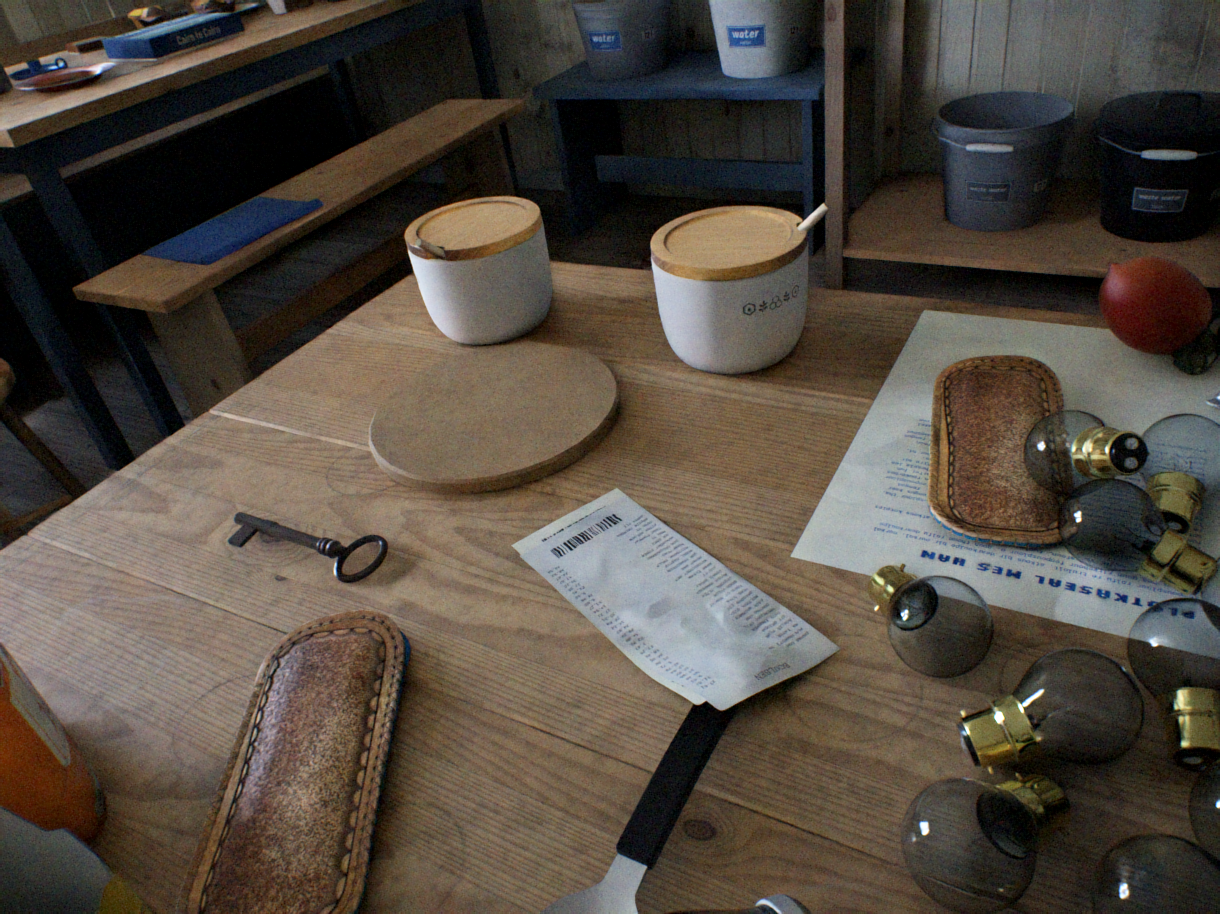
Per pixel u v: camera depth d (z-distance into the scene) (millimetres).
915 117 2563
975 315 680
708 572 493
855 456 560
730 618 463
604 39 2512
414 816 395
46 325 1885
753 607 467
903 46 2421
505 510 563
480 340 737
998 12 2323
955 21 2380
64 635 522
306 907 357
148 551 577
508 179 2657
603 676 445
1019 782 347
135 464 666
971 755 367
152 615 526
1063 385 592
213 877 374
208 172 2990
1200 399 561
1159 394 571
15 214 2503
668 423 618
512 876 366
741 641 447
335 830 383
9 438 2292
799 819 370
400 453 609
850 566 483
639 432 613
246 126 3083
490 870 370
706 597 477
